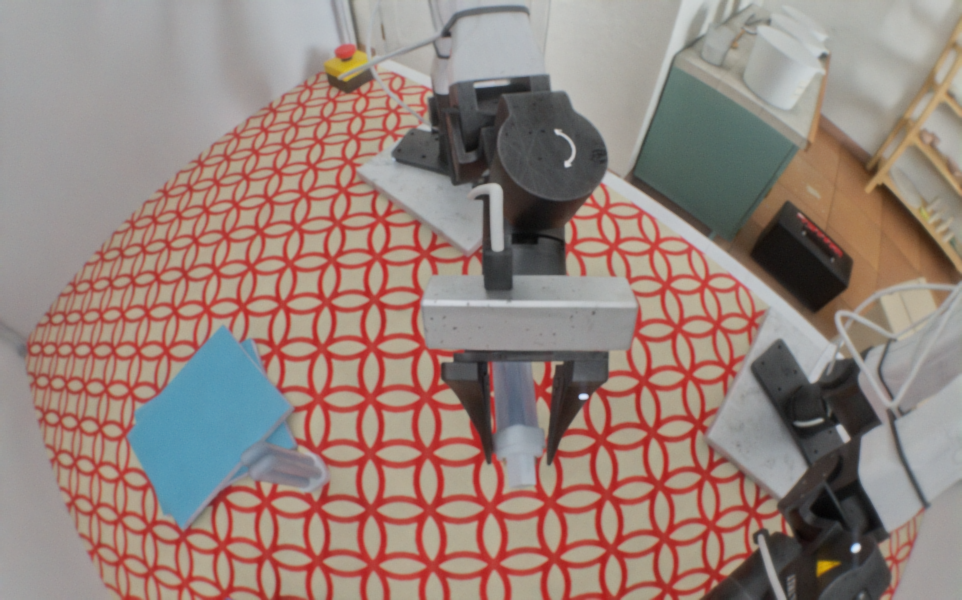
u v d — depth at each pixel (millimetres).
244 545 356
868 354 275
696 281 503
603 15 1005
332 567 353
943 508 270
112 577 307
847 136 1764
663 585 338
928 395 188
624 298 167
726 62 1004
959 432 104
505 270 170
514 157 194
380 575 352
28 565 191
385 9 1612
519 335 176
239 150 628
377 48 1871
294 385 443
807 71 755
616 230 538
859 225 1514
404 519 380
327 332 473
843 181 1660
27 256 406
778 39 797
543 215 213
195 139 606
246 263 519
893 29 1025
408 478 400
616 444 413
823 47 843
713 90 988
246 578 338
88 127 407
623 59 1083
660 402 432
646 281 502
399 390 443
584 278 183
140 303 492
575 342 175
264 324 477
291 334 472
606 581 346
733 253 1407
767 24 1263
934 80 957
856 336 923
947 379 166
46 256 444
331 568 353
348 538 369
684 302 489
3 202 320
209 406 404
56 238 450
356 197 565
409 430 423
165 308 488
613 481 395
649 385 442
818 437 373
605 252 522
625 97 1188
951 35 677
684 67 1004
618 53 1078
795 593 134
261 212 559
